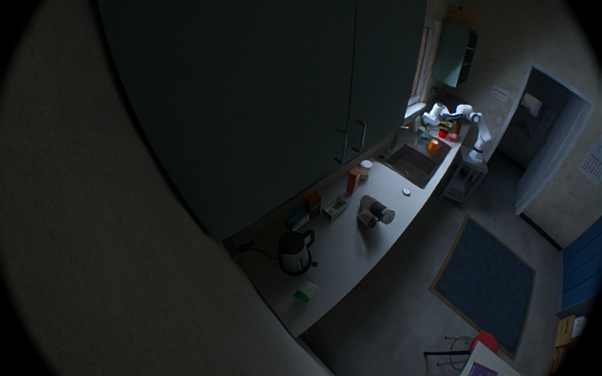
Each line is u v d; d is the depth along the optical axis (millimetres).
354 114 574
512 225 1845
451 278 1555
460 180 2233
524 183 2072
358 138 671
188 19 187
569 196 1089
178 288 128
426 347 1132
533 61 1039
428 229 2025
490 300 1261
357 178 1227
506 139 2807
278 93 364
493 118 1863
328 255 1005
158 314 78
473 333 1088
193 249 258
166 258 143
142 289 79
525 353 676
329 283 893
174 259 160
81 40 80
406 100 788
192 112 274
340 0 310
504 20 1081
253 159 416
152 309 76
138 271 87
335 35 361
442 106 1577
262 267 965
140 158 207
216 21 214
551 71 883
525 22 868
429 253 1808
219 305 201
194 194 358
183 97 251
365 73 499
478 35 1478
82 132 77
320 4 293
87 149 80
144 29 157
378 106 646
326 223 1154
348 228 1121
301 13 286
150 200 180
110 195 95
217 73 266
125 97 219
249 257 1006
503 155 2993
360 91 531
